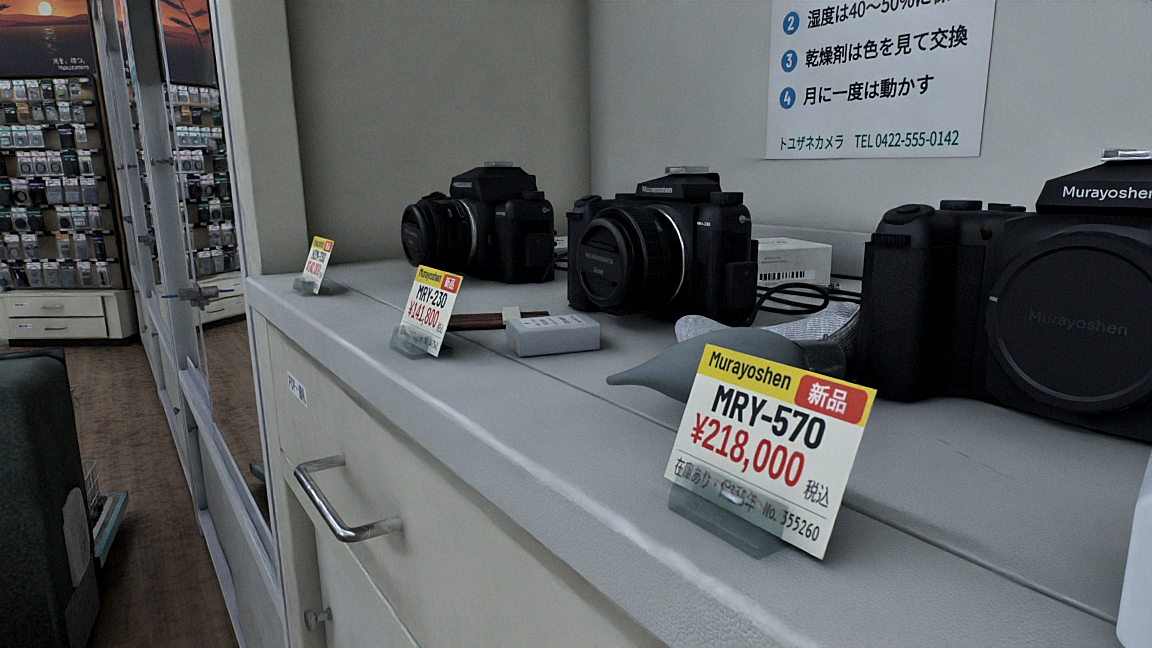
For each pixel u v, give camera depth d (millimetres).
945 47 558
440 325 399
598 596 258
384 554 487
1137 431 262
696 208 443
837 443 191
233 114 747
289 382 684
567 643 283
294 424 693
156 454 2741
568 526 239
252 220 737
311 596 826
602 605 257
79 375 3842
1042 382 277
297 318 548
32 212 4284
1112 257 254
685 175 470
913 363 306
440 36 837
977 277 305
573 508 235
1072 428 280
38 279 4370
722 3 743
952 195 570
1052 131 505
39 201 4263
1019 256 278
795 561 191
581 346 407
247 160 717
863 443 270
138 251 3149
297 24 756
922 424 288
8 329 4440
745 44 724
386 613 503
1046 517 212
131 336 4736
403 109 829
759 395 215
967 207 325
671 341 429
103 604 1793
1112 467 245
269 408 802
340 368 460
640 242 432
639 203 486
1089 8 478
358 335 461
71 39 4173
